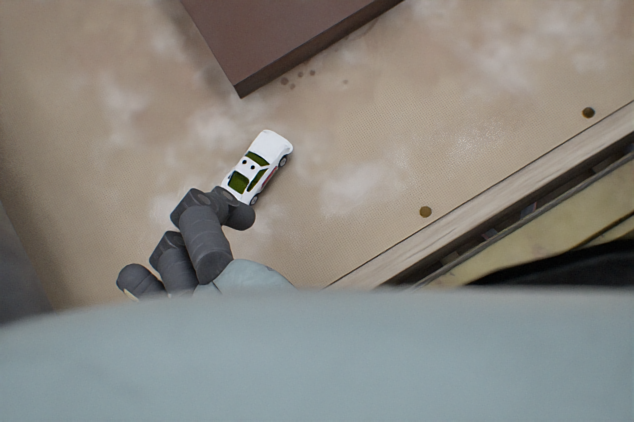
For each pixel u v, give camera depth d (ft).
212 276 2.195
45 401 0.194
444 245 2.861
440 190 2.898
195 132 3.074
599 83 2.913
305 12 3.010
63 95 3.184
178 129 3.086
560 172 2.864
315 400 0.186
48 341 0.208
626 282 0.445
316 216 2.936
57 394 0.194
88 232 3.037
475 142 2.922
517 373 0.185
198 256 2.235
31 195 3.102
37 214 3.081
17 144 3.161
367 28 3.081
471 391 0.183
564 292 0.218
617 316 0.198
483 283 0.448
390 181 2.930
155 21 3.207
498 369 0.186
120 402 0.191
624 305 0.202
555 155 2.880
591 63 2.934
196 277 2.296
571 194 2.866
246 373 0.192
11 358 0.205
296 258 2.909
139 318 0.212
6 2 3.317
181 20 3.193
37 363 0.201
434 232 2.873
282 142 2.976
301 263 2.903
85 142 3.124
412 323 0.200
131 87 3.153
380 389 0.186
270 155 2.953
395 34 3.061
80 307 2.972
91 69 3.194
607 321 0.196
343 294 0.220
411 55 3.032
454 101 2.969
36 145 3.149
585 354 0.187
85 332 0.208
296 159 2.996
